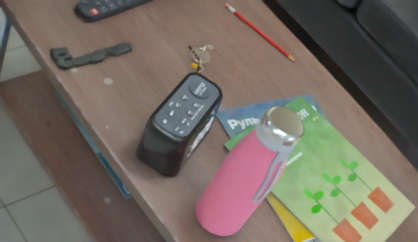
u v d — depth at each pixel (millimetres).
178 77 1090
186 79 973
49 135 1259
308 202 1002
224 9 1257
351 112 1197
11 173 1378
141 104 1022
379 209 1048
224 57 1165
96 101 992
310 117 1130
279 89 1164
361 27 1693
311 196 1012
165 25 1164
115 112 992
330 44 1773
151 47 1114
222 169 850
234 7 1273
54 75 999
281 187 1002
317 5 1764
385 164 1140
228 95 1106
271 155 790
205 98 962
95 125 962
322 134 1113
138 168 941
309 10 1790
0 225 1289
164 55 1113
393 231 1027
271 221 966
